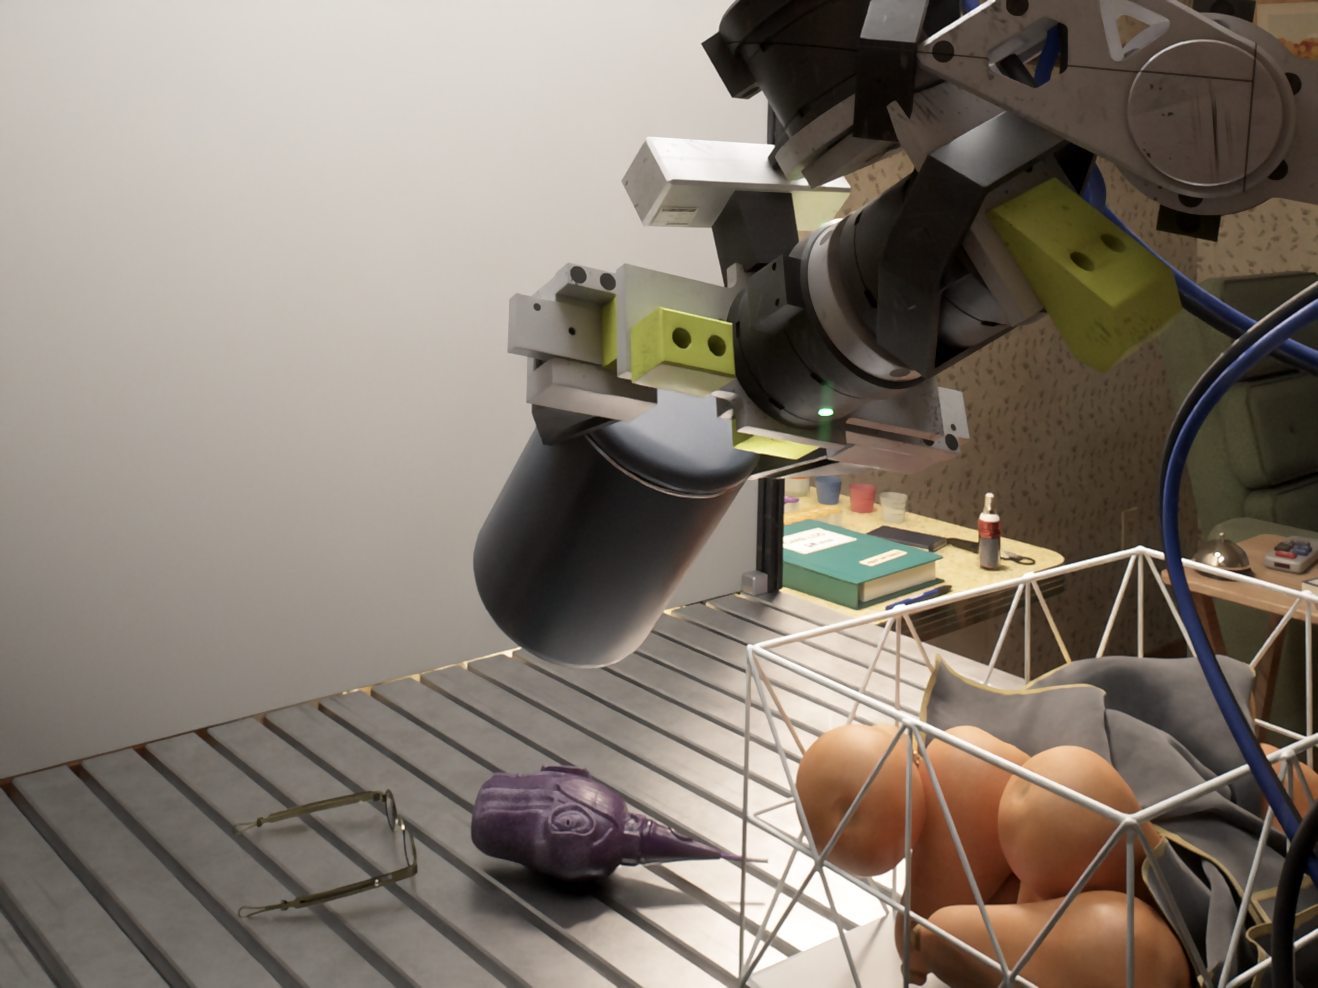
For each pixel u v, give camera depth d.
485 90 1.239
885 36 0.439
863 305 0.459
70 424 0.999
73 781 0.960
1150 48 0.413
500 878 0.853
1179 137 0.405
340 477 1.132
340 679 1.123
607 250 1.319
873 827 0.710
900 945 0.732
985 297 0.428
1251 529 2.590
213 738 1.039
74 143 1.010
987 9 0.430
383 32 1.177
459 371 1.208
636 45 1.354
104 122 1.025
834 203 0.574
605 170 1.322
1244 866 0.700
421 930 0.795
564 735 1.058
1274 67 0.400
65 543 0.993
